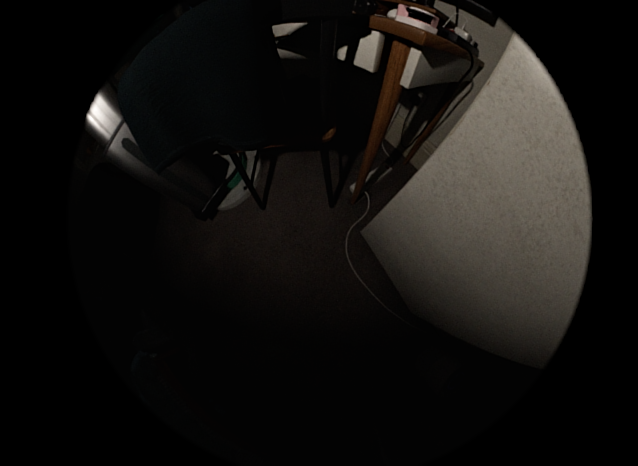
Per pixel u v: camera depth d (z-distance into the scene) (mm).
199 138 189
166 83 68
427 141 681
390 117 271
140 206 579
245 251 737
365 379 538
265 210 796
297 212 792
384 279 698
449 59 132
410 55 124
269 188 831
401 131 773
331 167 863
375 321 641
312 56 578
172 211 804
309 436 337
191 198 546
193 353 526
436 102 481
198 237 754
